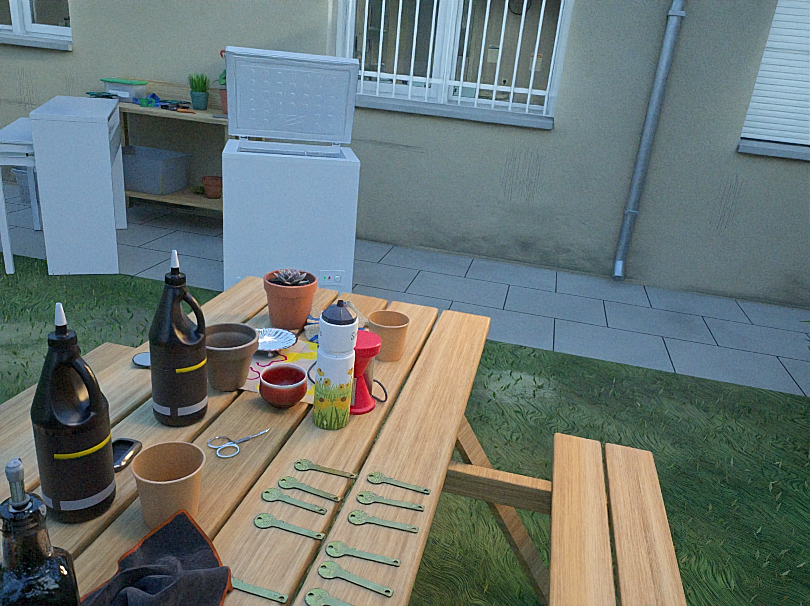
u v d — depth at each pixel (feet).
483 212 14.785
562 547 4.180
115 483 2.823
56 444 2.502
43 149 10.837
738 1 12.289
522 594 5.583
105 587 2.207
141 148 15.718
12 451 3.062
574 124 13.699
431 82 14.245
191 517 2.617
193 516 2.734
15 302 10.407
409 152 14.695
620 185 13.911
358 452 3.326
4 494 2.784
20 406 5.085
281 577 2.502
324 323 3.278
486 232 14.929
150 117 15.838
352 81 11.499
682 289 14.370
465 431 5.074
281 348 4.177
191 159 15.976
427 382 4.113
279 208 11.034
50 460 2.532
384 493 3.038
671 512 6.975
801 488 7.639
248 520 2.779
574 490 4.761
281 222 11.133
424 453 3.375
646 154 13.283
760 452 8.310
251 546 2.639
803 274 13.695
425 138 14.506
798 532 6.865
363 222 15.525
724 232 13.763
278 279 4.635
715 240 13.859
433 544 6.164
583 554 4.138
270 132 11.985
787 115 13.361
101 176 11.296
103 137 11.075
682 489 7.389
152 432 3.316
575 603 3.750
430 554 6.037
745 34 12.446
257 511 2.838
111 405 3.513
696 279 14.227
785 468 8.012
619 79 13.209
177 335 3.195
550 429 8.339
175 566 2.367
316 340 4.501
